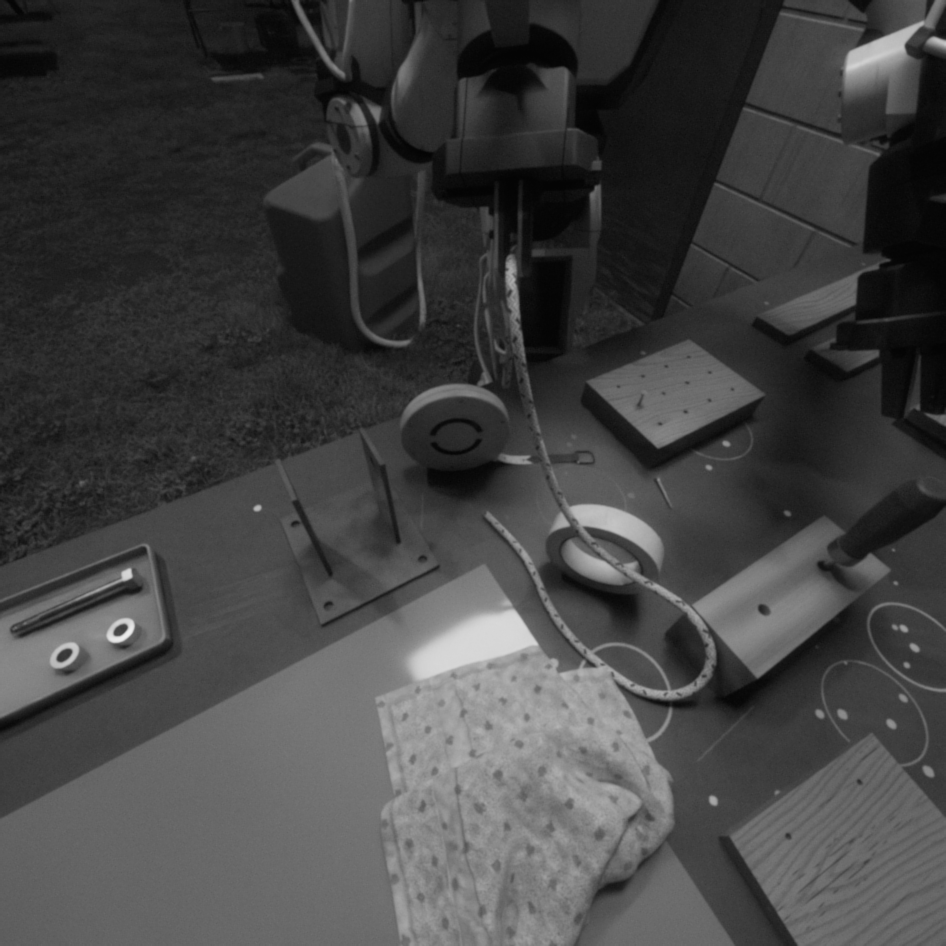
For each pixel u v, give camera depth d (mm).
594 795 328
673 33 1489
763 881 334
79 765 381
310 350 1864
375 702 414
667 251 1816
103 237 2419
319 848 351
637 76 537
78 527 1346
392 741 392
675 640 452
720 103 1449
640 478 585
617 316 2030
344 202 1360
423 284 2130
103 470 1478
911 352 380
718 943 325
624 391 629
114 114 3626
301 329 1915
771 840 349
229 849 349
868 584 426
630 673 439
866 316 393
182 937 319
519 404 662
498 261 347
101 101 3770
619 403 614
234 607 467
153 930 321
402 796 362
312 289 1700
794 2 1193
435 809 346
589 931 327
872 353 730
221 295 2119
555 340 815
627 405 612
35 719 401
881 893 332
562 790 324
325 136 3457
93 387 1697
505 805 332
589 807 319
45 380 1713
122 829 354
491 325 727
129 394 1704
